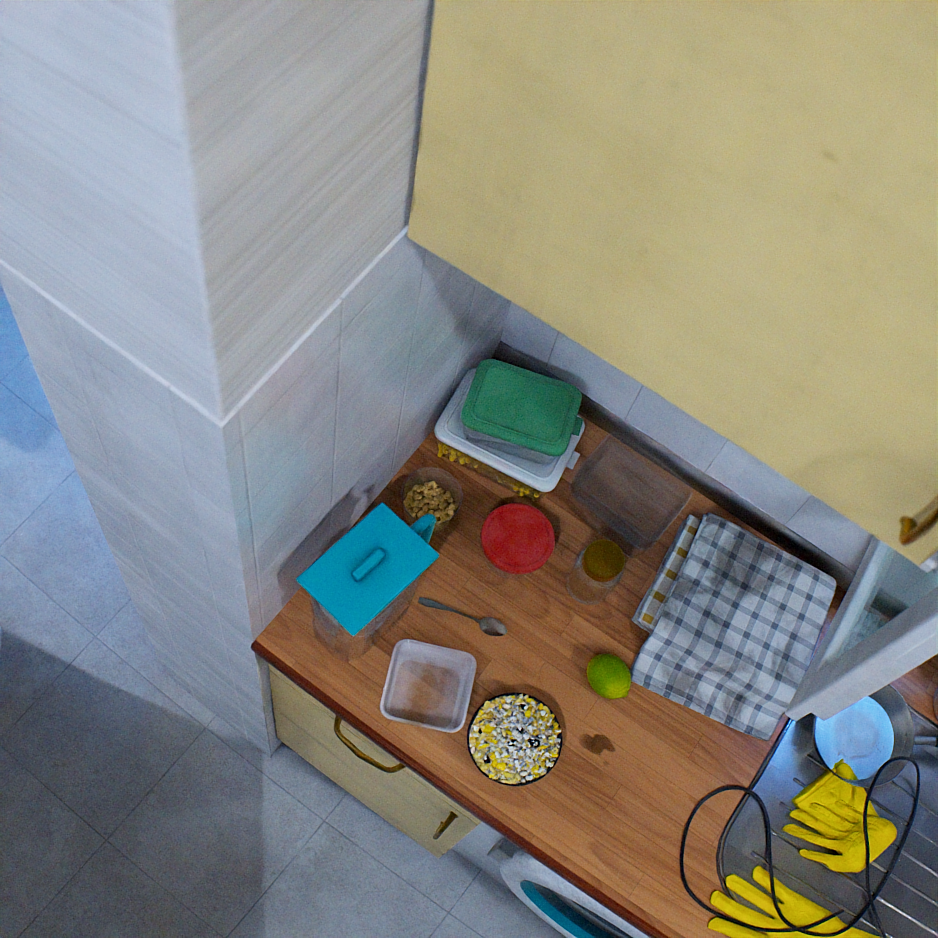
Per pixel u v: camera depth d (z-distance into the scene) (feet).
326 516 4.799
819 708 3.988
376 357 4.070
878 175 2.167
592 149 2.723
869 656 3.442
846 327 2.531
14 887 7.002
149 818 7.290
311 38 2.368
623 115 2.569
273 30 2.221
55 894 6.985
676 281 2.851
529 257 3.210
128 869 7.093
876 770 4.572
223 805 7.345
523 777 4.550
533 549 5.046
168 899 6.984
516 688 4.891
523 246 3.193
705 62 2.289
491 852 5.853
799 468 3.020
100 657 7.923
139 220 2.591
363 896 6.997
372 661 4.971
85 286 3.157
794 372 2.770
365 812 7.315
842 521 4.850
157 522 4.556
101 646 7.969
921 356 2.415
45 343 3.794
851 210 2.284
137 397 3.520
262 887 7.035
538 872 5.358
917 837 4.400
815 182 2.304
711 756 4.684
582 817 4.560
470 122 2.963
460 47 2.779
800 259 2.491
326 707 4.954
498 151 2.971
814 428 2.861
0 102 2.645
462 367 5.370
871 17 1.923
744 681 4.708
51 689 7.786
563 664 4.946
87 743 7.575
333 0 2.350
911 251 2.236
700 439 5.191
